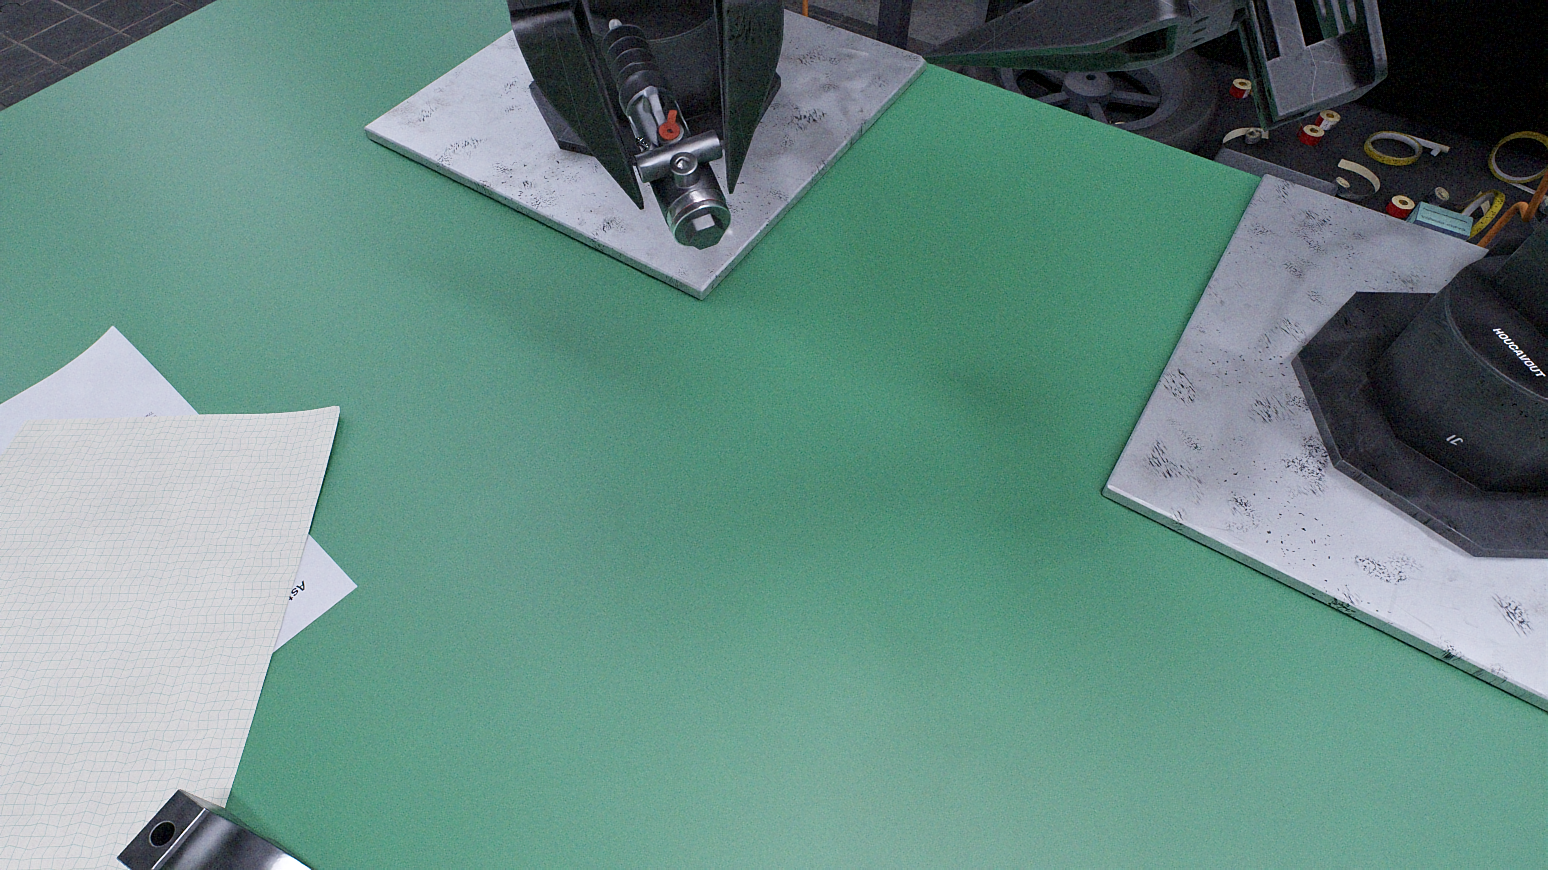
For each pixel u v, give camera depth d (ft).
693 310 2.044
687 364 1.948
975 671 1.536
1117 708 1.497
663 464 1.792
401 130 2.385
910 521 1.712
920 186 2.302
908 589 1.628
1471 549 1.614
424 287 2.091
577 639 1.572
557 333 2.003
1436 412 1.646
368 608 1.609
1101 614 1.597
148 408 1.877
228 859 1.278
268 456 1.804
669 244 2.117
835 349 1.972
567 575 1.647
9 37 7.005
